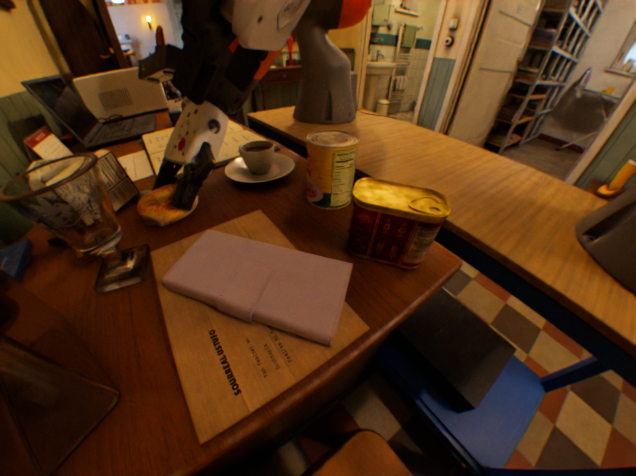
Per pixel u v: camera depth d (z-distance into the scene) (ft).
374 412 2.431
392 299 0.762
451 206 1.228
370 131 2.222
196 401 0.527
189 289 0.708
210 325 0.685
